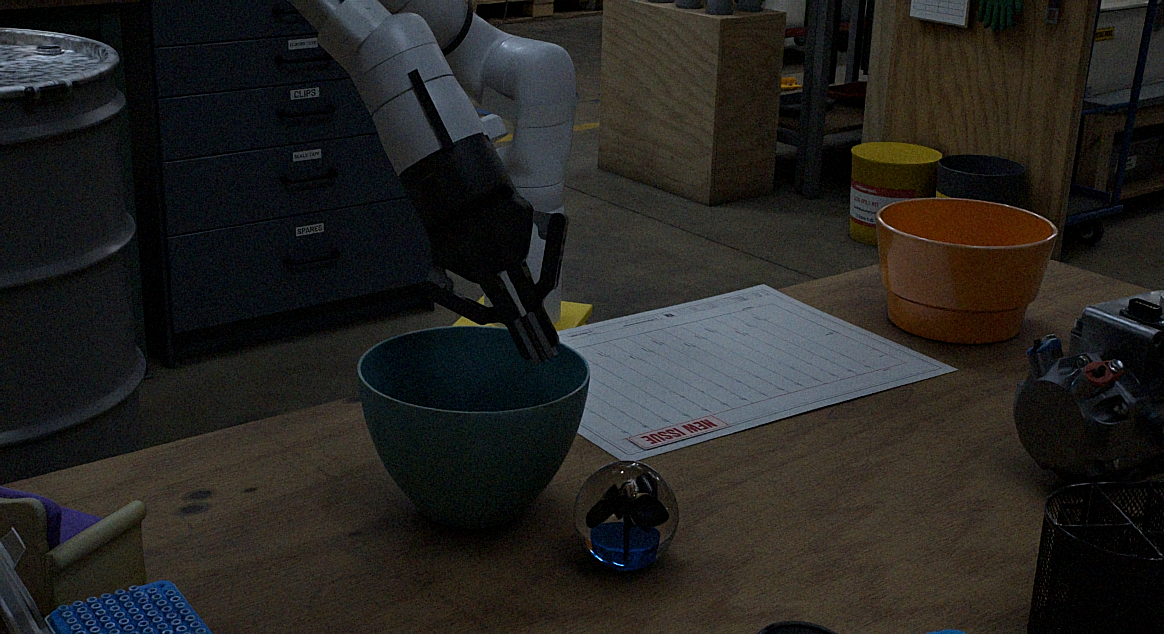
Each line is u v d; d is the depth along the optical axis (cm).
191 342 361.1
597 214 488.2
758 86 499.1
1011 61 443.5
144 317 361.8
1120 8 474.9
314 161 361.1
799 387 146.5
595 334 158.8
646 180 524.2
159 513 119.0
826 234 474.1
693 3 498.4
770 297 171.3
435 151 109.3
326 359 363.3
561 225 111.2
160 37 328.9
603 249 452.8
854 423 139.2
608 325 161.5
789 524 120.1
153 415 329.8
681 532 118.3
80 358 257.8
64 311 252.7
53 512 99.1
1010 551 117.1
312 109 356.8
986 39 449.0
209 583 109.1
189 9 331.1
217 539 115.2
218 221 350.0
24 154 239.9
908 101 476.6
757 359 153.2
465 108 111.0
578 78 700.6
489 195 110.1
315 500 121.7
